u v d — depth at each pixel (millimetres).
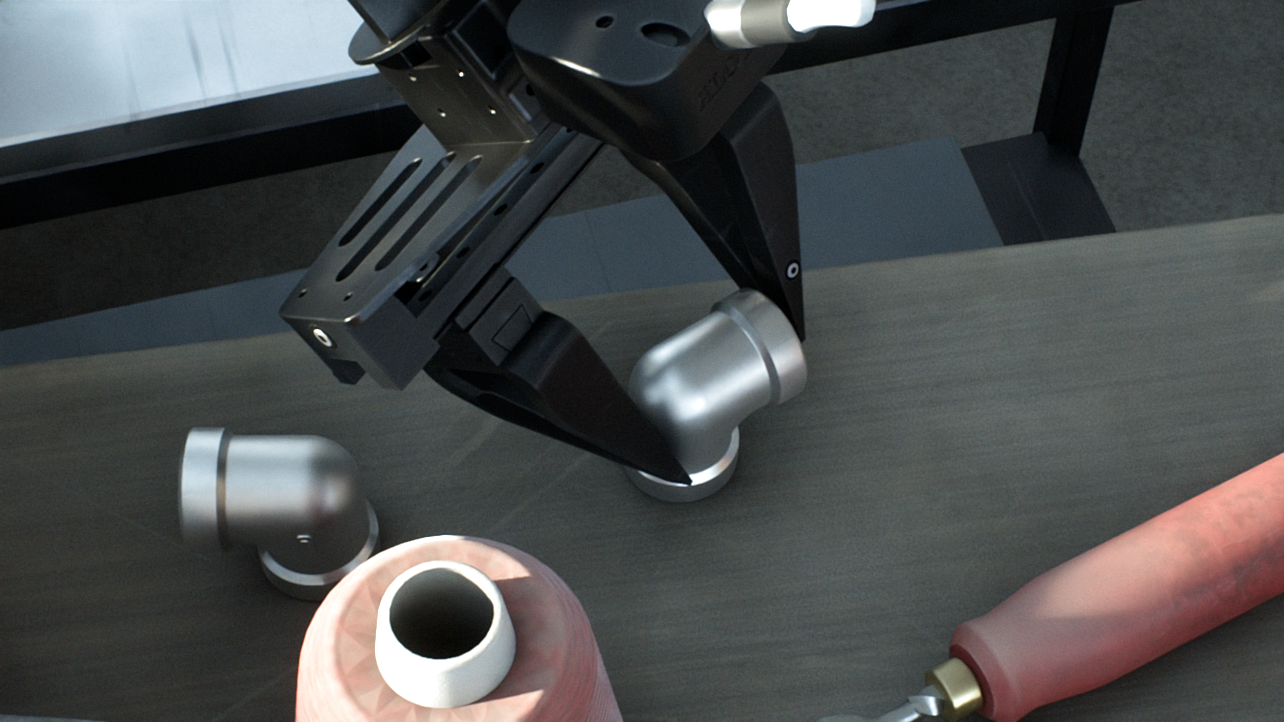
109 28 713
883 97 1892
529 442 671
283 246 1802
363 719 490
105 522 655
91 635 635
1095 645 604
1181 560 613
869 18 465
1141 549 615
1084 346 692
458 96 574
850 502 660
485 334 581
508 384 619
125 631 636
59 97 697
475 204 563
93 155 701
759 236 634
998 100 1891
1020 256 711
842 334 694
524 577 510
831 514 658
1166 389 683
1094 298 702
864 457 669
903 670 630
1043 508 659
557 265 1389
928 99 1891
